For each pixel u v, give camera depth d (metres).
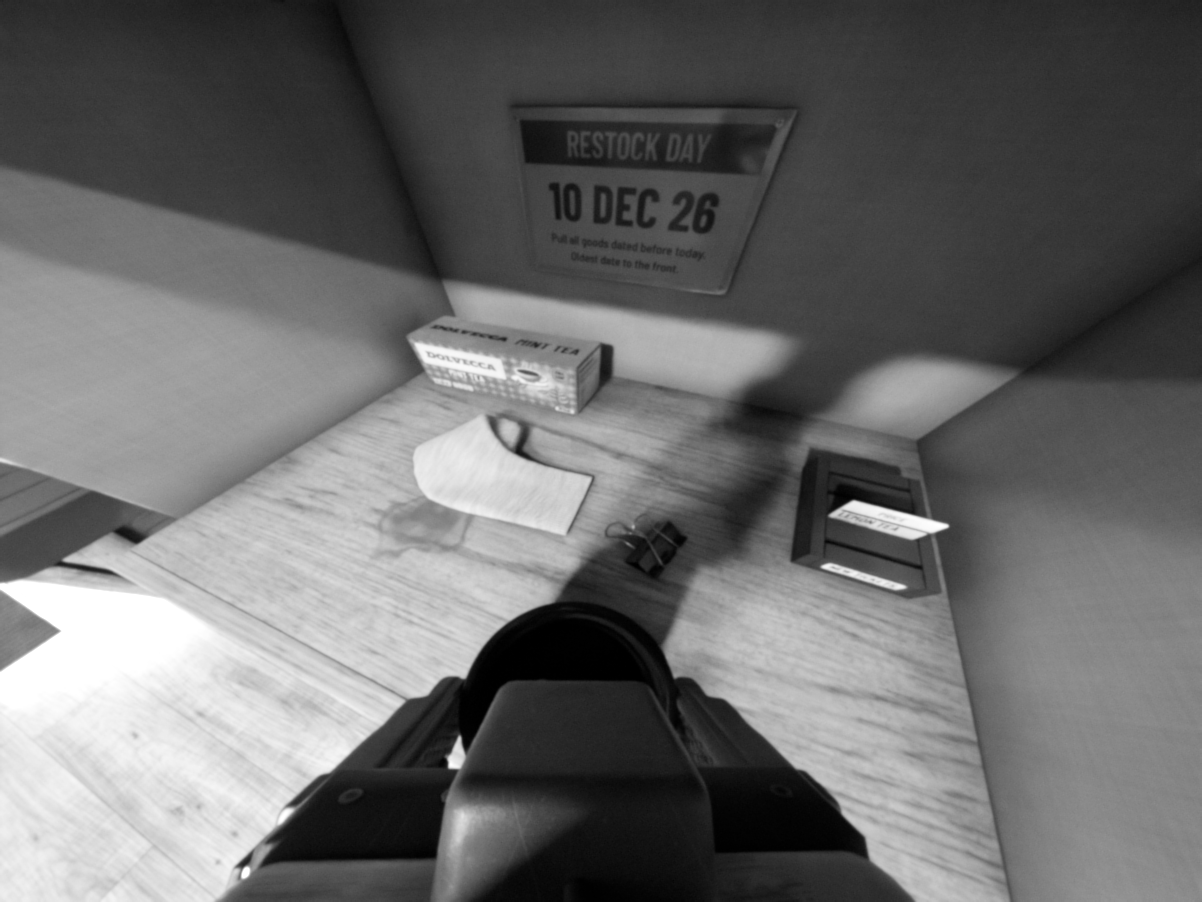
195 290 0.247
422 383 0.446
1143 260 0.212
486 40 0.235
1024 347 0.271
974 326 0.272
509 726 0.053
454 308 0.464
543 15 0.216
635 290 0.349
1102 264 0.220
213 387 0.279
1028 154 0.195
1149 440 0.186
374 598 0.249
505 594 0.252
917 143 0.206
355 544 0.280
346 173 0.296
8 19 0.158
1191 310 0.195
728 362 0.381
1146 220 0.199
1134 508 0.179
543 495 0.309
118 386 0.235
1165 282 0.214
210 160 0.228
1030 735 0.176
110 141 0.193
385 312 0.382
